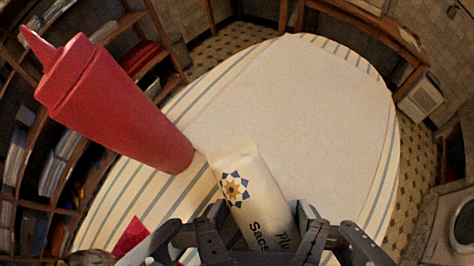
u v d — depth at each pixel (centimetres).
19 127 41.3
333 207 16.1
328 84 22.0
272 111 21.0
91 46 5.0
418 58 50.7
